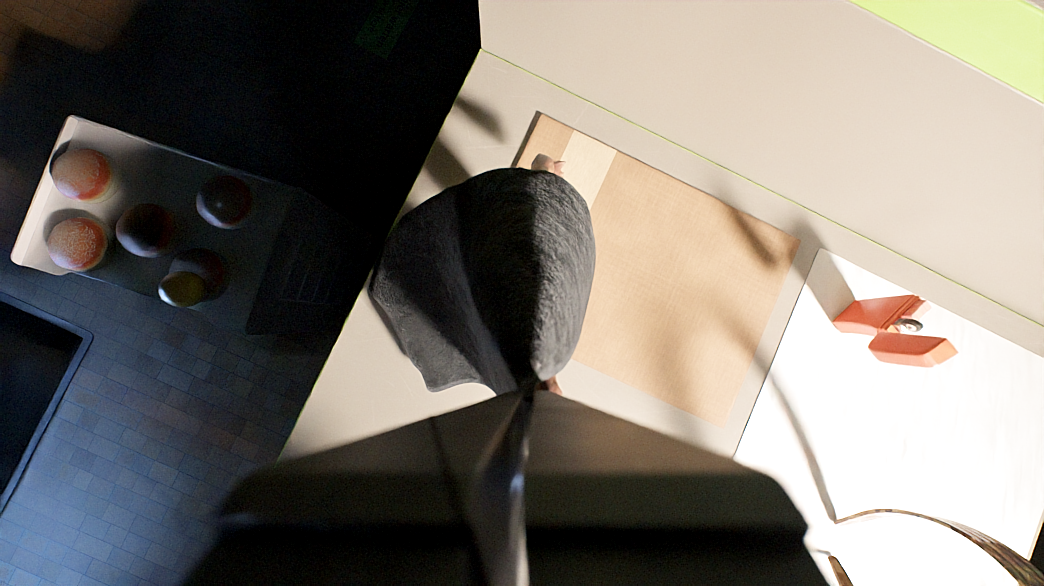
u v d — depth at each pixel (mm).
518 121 338
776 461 338
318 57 1090
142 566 1003
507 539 56
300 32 1090
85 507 1001
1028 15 163
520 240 165
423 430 55
